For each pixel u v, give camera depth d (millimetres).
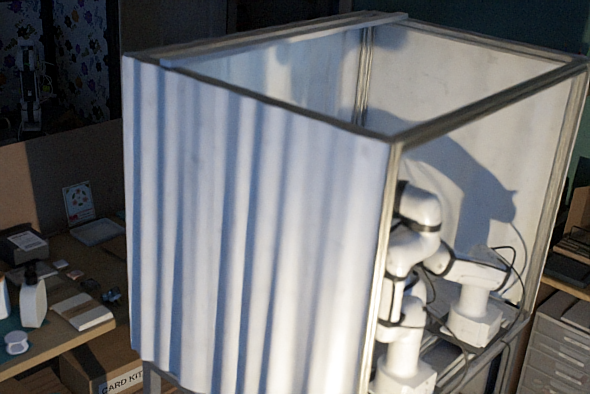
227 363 1821
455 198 2470
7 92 3666
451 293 2480
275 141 1501
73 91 3720
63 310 2134
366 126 2624
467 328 2157
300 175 1485
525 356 2883
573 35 2970
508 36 3154
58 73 3773
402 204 1728
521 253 2376
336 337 1545
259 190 1565
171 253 1849
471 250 2124
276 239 1582
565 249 2763
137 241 1929
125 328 2849
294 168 1486
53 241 2527
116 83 3404
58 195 2561
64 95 3791
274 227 1579
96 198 2675
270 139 1504
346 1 3652
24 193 2467
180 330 1901
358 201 1406
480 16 3215
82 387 2618
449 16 3315
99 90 3553
